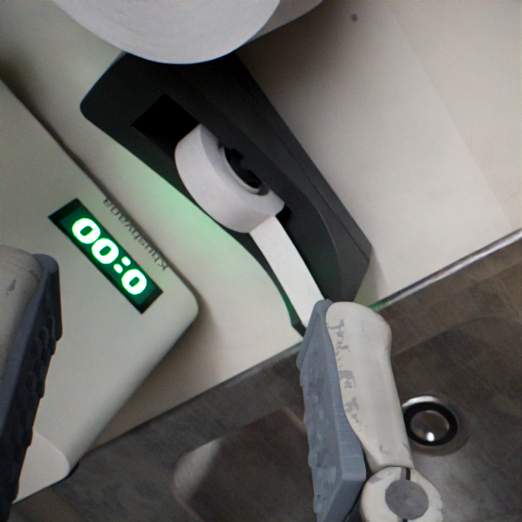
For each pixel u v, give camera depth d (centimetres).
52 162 35.6
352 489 9.2
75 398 31.7
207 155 31.4
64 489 56.7
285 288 35.7
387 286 41.4
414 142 35.7
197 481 58.4
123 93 29.7
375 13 32.0
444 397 67.7
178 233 40.6
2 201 32.0
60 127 37.2
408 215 38.3
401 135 35.5
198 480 58.5
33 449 30.0
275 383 47.0
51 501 58.5
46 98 36.3
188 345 46.0
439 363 65.3
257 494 64.2
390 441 9.6
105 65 34.9
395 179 37.1
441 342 63.7
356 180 37.3
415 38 32.5
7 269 8.7
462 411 68.6
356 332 10.6
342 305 10.9
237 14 23.8
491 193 37.0
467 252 39.4
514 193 36.8
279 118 35.1
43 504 58.9
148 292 38.2
